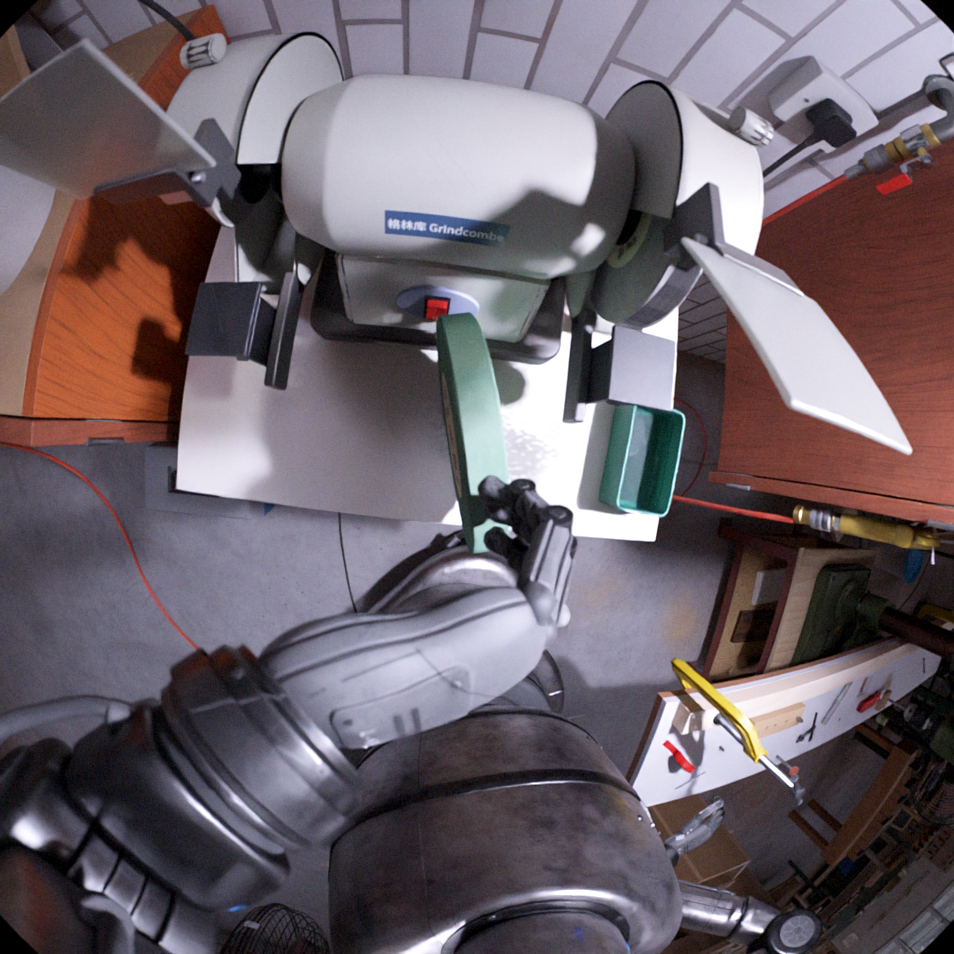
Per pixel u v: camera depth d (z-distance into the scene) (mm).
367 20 203
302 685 87
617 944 139
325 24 200
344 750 1169
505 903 185
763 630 1219
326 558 1142
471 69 281
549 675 723
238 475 320
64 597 1016
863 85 119
